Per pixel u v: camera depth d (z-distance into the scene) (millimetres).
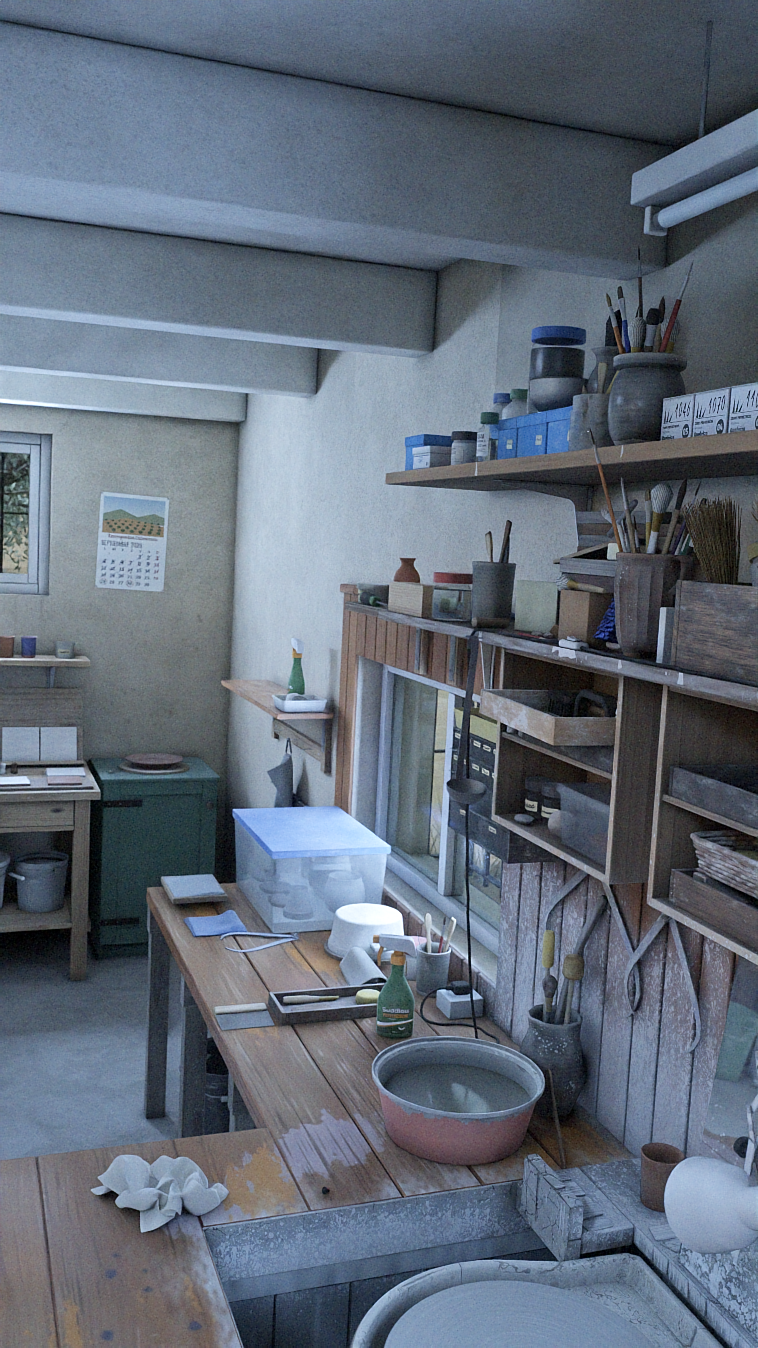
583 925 2317
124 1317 1619
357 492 3709
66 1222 1833
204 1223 1849
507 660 2210
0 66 1692
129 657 5275
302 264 2973
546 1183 1913
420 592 2519
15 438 5083
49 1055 4022
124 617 5247
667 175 1605
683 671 1572
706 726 1725
